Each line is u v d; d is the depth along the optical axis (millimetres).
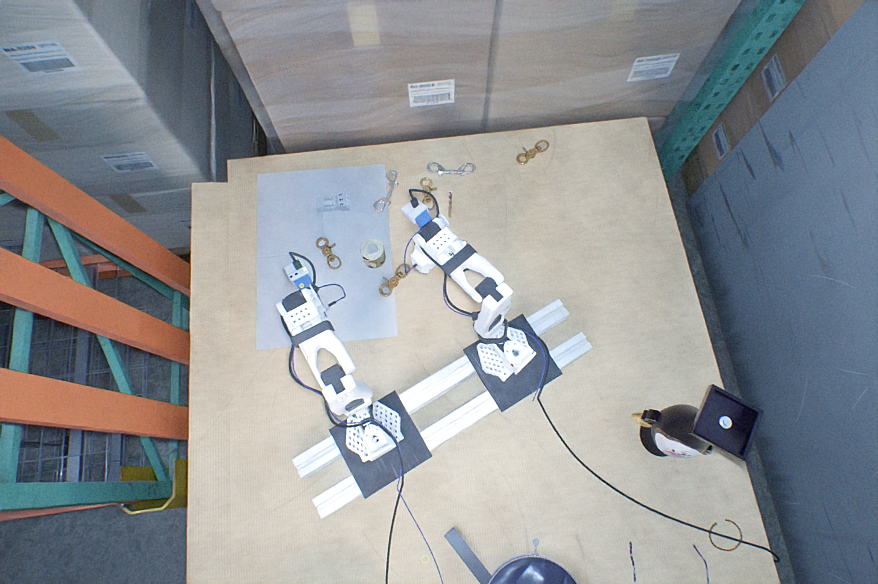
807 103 1317
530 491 1066
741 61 1334
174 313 1615
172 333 1148
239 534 1029
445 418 1066
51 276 835
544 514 1054
